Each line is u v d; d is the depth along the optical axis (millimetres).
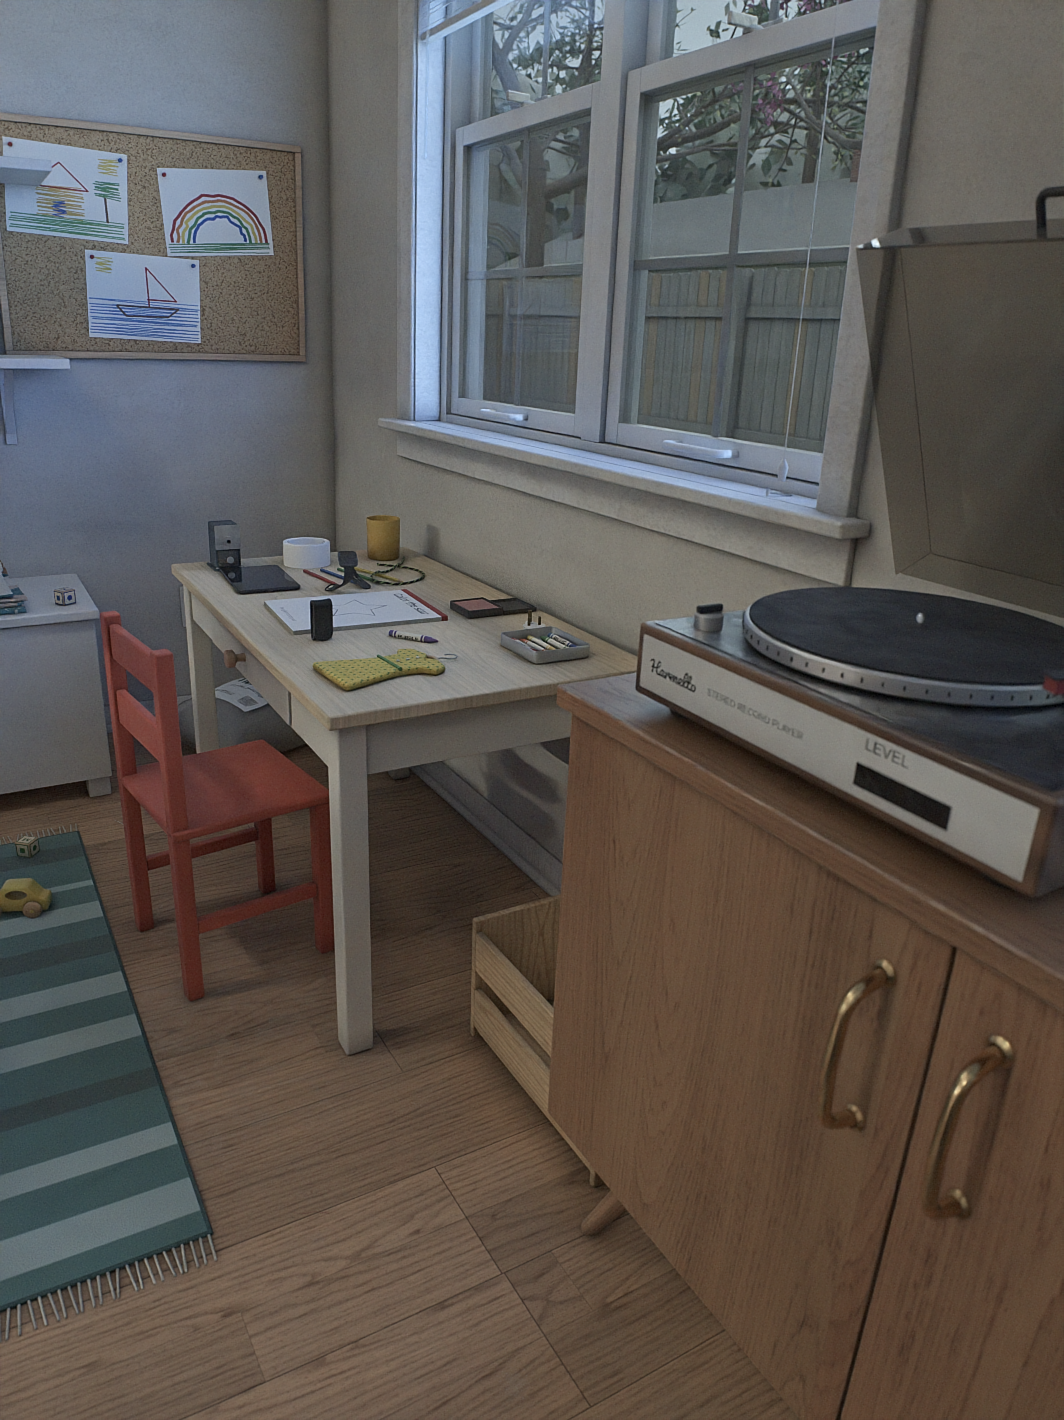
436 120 2110
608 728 916
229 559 2056
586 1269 1195
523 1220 1261
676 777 857
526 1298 1154
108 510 2548
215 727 2217
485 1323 1121
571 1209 1281
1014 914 611
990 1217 629
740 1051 833
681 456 1625
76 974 1688
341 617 1741
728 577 1455
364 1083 1484
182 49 2293
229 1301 1130
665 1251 983
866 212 1135
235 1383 1038
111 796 2346
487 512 2067
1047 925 600
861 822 724
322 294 2647
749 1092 830
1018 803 598
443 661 1556
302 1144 1364
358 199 2415
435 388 2309
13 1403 999
